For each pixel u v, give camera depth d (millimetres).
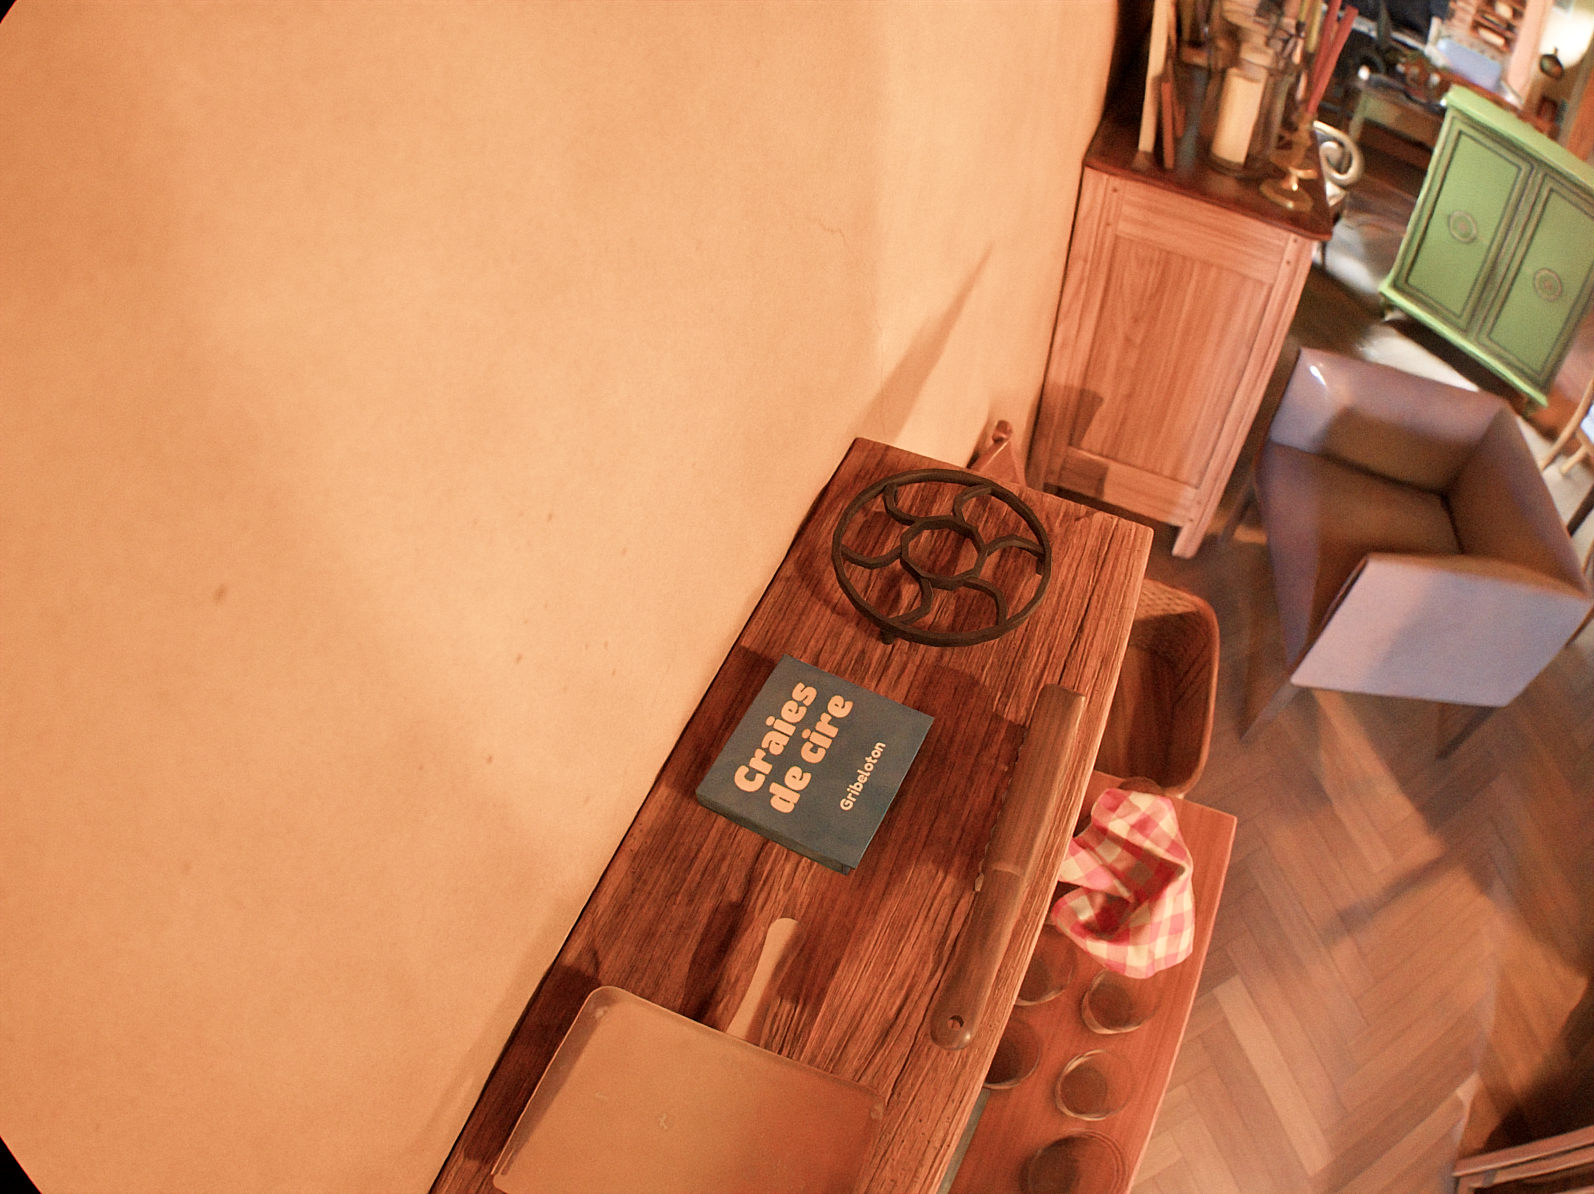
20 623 132
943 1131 413
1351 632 1632
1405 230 3825
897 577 643
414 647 287
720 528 525
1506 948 1636
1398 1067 1501
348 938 283
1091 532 670
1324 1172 1374
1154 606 1578
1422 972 1638
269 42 146
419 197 219
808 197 481
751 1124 415
